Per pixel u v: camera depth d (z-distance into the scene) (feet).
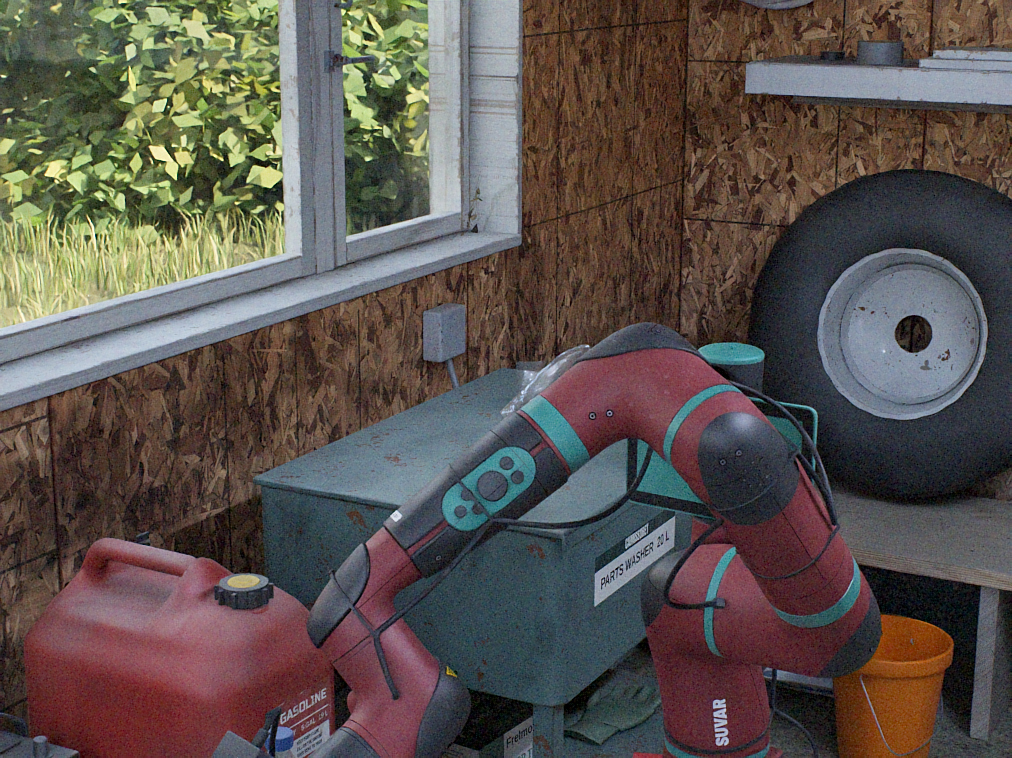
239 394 9.508
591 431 5.877
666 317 14.768
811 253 13.525
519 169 12.054
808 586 6.071
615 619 8.636
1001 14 13.184
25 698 8.289
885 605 14.270
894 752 11.560
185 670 6.911
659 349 5.858
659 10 13.866
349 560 5.819
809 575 6.028
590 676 8.445
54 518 8.317
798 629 6.358
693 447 5.617
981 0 13.232
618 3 13.177
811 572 6.022
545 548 8.017
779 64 13.026
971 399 12.979
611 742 9.970
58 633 7.250
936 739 12.458
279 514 8.724
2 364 8.398
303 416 10.086
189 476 9.203
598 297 13.499
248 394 9.582
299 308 9.846
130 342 8.861
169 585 7.478
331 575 5.828
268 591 7.164
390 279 10.675
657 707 10.336
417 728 5.683
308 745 7.308
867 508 13.381
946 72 12.441
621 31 13.284
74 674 7.164
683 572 6.831
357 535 8.518
